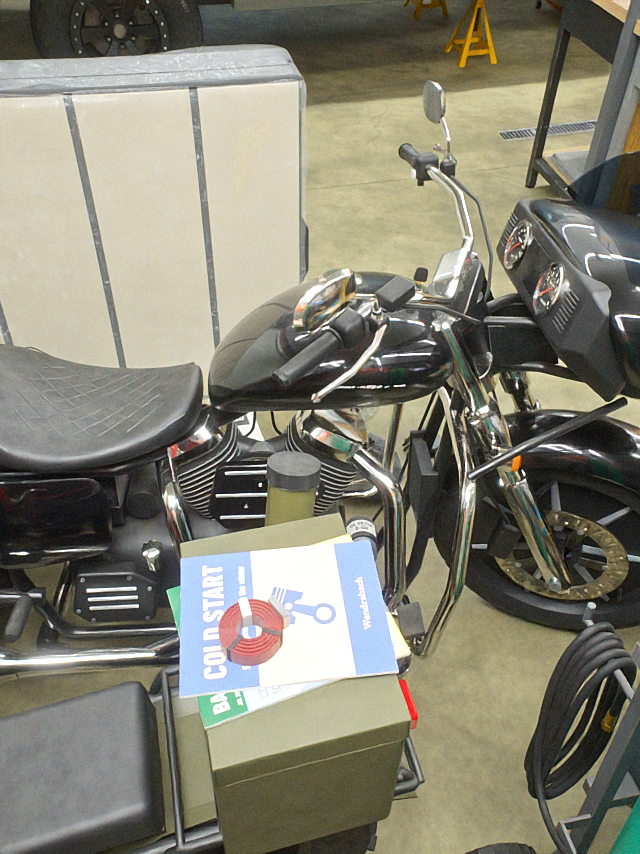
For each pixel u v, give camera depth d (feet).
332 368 4.936
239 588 3.785
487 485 6.184
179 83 6.998
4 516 5.427
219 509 5.561
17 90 6.774
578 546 6.333
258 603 3.630
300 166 7.707
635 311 4.515
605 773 4.255
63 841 3.808
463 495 5.020
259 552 3.937
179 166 7.421
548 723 4.431
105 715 4.178
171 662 5.923
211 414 5.771
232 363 5.315
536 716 6.567
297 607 3.713
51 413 5.562
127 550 6.017
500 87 16.031
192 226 7.833
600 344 4.619
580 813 4.633
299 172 7.741
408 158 6.299
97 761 4.017
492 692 6.700
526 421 5.961
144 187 7.476
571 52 17.313
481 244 11.826
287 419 9.042
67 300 8.055
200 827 4.080
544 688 6.739
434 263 11.446
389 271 11.286
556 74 11.933
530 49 17.468
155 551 5.662
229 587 3.789
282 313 5.414
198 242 7.959
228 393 5.274
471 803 6.083
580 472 5.726
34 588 6.047
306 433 5.725
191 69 7.188
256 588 3.786
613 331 4.533
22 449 5.229
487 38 16.695
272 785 3.441
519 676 6.808
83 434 5.413
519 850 5.257
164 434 5.407
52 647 6.016
